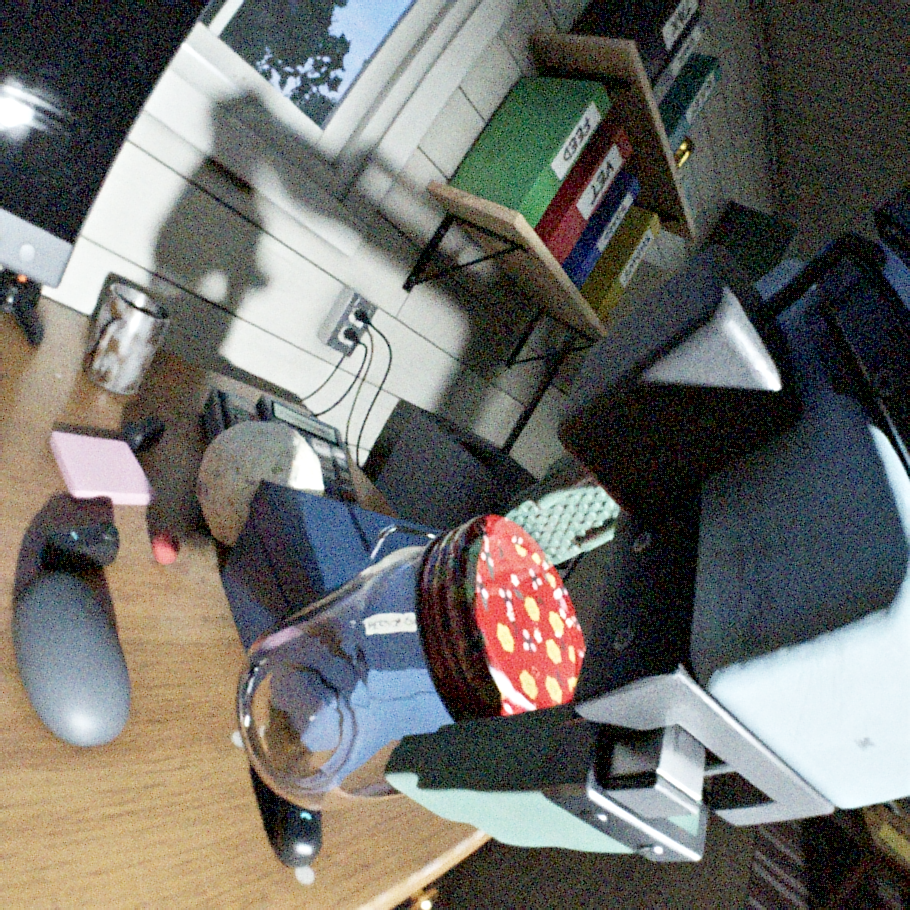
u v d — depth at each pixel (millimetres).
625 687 59
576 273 1016
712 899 1346
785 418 67
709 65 1025
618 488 83
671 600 64
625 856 1380
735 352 64
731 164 1835
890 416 55
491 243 1016
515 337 1353
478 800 85
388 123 807
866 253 64
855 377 61
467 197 862
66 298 546
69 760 157
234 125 610
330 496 583
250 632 307
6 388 316
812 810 64
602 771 64
